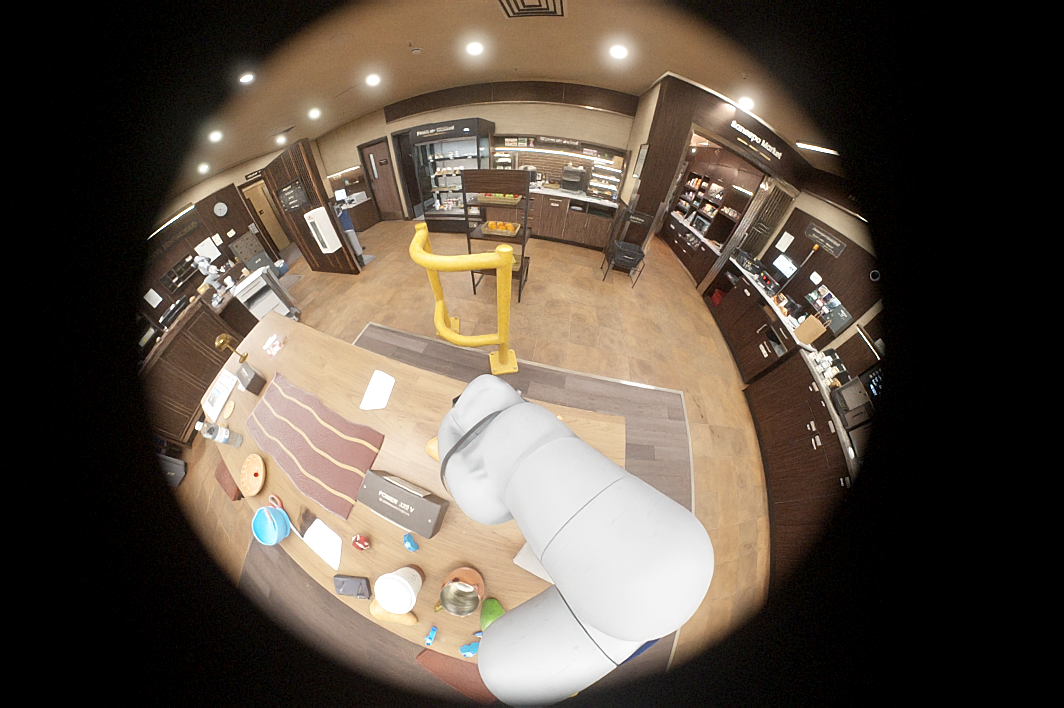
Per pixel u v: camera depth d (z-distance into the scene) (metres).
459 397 0.246
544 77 1.540
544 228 3.116
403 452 0.469
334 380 0.587
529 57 1.041
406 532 0.331
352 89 1.084
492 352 1.717
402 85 1.445
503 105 2.028
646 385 1.587
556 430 0.135
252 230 1.849
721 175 1.770
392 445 0.477
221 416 0.366
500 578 0.277
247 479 0.271
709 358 1.780
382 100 1.786
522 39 0.722
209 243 1.156
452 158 2.561
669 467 1.112
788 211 0.980
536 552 0.070
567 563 0.053
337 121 1.978
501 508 0.118
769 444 0.901
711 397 1.464
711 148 1.803
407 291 2.332
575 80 1.497
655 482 1.056
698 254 2.645
